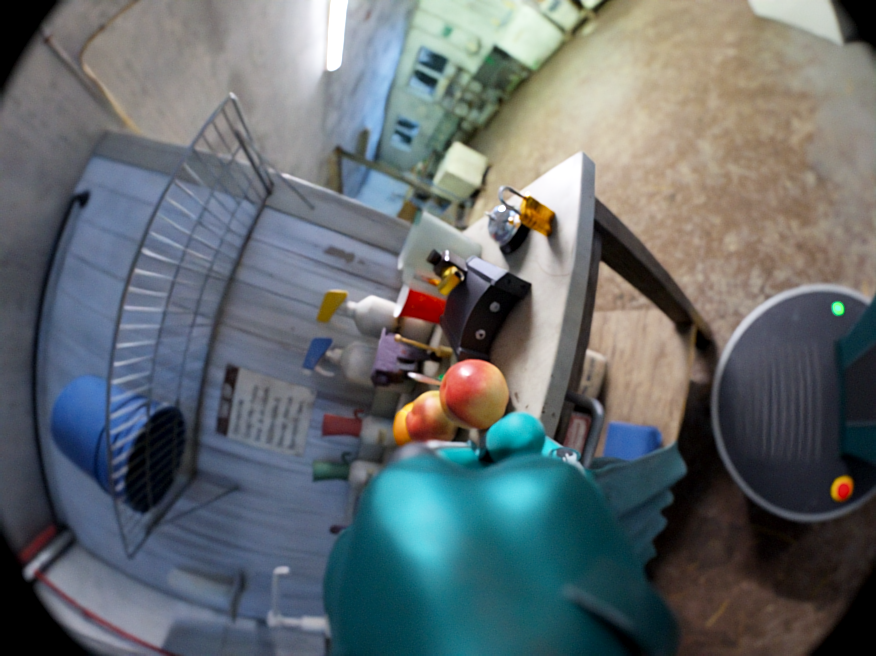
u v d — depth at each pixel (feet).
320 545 1.784
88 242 0.953
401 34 8.742
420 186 11.627
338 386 2.010
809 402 0.626
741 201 1.757
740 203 1.771
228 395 1.612
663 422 1.668
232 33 1.724
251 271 1.750
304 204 1.917
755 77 1.165
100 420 0.605
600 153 4.369
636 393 2.012
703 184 2.266
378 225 2.183
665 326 1.937
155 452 1.092
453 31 9.109
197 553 1.197
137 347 1.255
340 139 9.982
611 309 3.404
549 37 7.107
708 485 1.444
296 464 1.806
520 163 7.944
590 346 2.717
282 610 1.437
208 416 1.522
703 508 1.369
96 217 0.983
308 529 1.763
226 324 1.657
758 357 1.091
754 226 1.608
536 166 6.831
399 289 2.267
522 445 0.273
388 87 12.934
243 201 1.710
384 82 11.475
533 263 0.998
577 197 0.847
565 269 0.814
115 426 0.665
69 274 0.830
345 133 10.213
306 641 1.271
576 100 5.608
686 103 2.438
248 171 1.702
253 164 1.333
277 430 1.762
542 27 6.733
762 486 0.730
